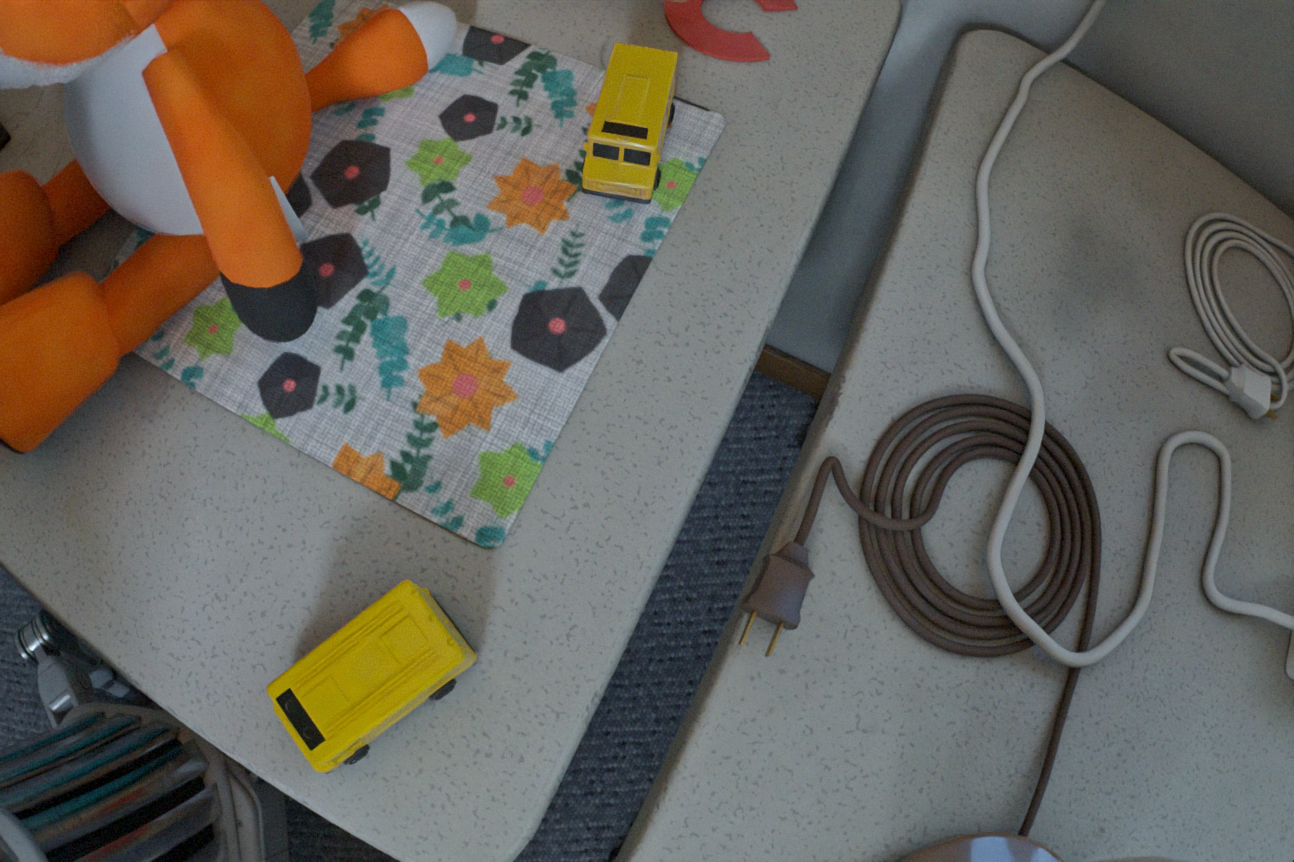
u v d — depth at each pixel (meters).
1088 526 0.363
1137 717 0.336
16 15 0.174
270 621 0.334
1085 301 0.411
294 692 0.283
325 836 0.940
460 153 0.416
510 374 0.376
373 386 0.371
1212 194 0.451
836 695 0.337
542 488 0.361
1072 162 0.445
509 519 0.354
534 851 0.955
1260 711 0.336
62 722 0.688
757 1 0.467
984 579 0.357
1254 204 0.454
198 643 0.327
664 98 0.387
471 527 0.352
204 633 0.329
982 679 0.341
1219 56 0.408
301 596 0.338
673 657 1.050
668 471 0.367
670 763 0.333
